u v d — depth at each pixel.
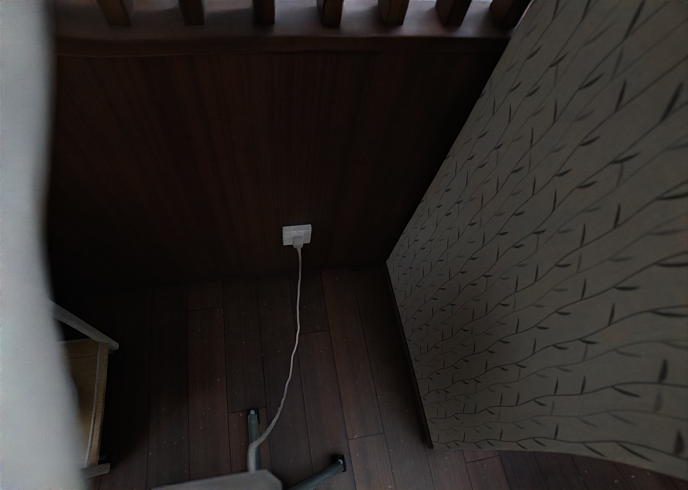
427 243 1.034
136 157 0.764
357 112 0.755
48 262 1.064
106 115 0.660
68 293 1.270
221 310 1.332
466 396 0.905
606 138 0.472
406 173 0.967
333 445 1.176
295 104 0.712
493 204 0.726
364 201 1.052
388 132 0.821
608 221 0.482
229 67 0.620
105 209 0.896
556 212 0.570
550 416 0.623
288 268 1.374
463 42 0.635
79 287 1.235
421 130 0.833
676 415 0.446
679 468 0.461
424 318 1.106
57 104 0.625
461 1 0.594
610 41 0.464
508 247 0.695
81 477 0.132
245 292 1.371
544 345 0.625
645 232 0.439
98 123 0.672
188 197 0.909
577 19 0.502
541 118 0.577
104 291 1.302
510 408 0.733
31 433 0.117
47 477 0.121
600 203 0.491
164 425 1.150
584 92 0.496
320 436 1.184
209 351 1.265
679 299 0.419
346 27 0.602
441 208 0.935
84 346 1.079
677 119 0.408
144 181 0.833
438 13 0.645
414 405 1.255
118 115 0.665
